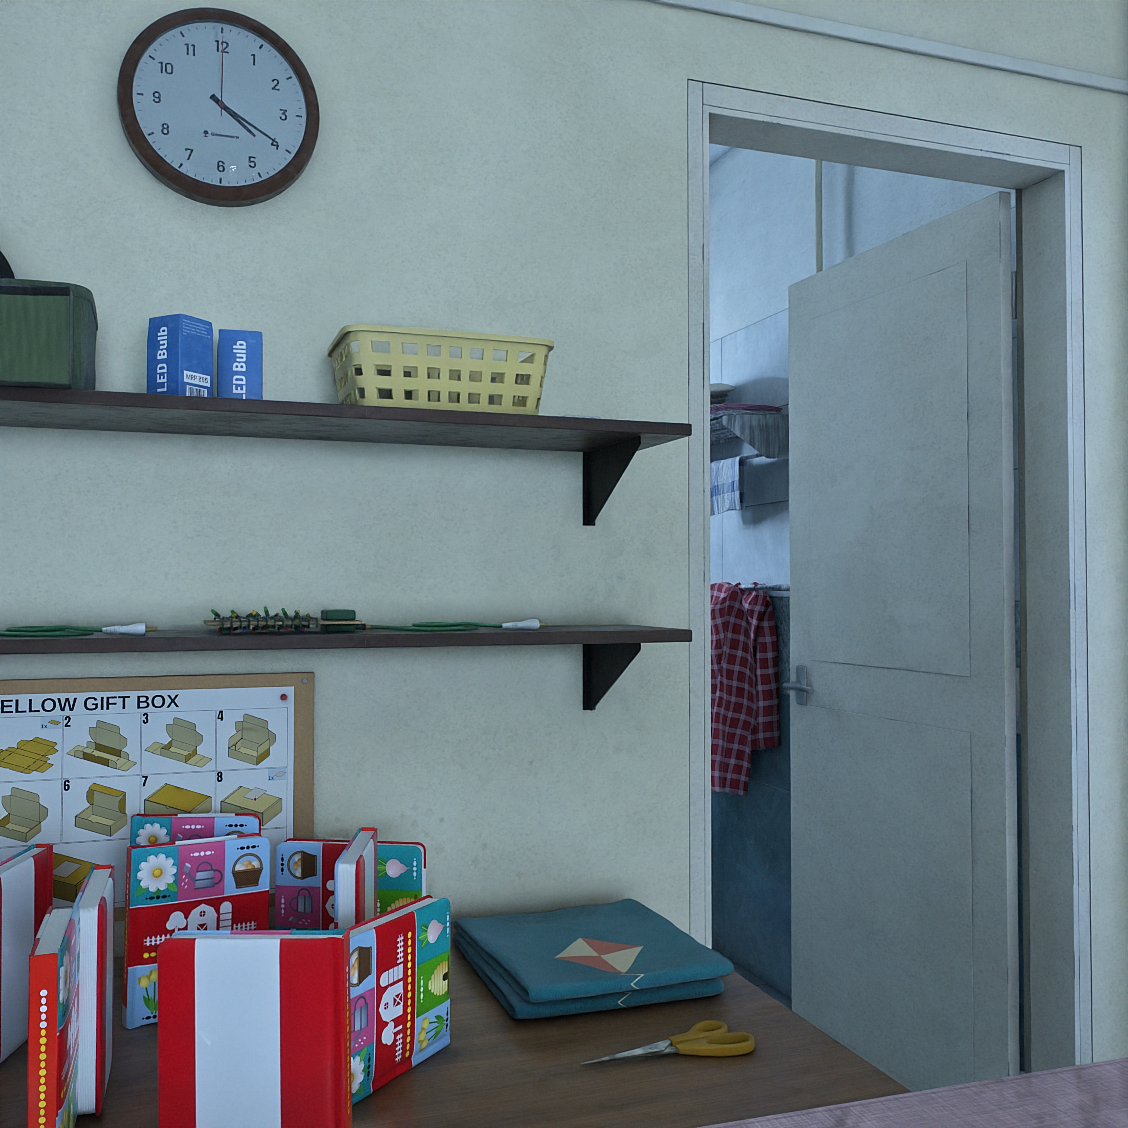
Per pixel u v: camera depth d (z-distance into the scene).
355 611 1.689
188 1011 0.973
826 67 2.000
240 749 1.616
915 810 2.543
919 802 2.530
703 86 1.916
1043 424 2.229
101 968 1.071
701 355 1.901
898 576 2.607
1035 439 2.249
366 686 1.692
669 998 1.361
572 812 1.800
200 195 1.599
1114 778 2.185
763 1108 1.095
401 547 1.716
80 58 1.577
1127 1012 2.181
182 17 1.587
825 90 1.998
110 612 1.572
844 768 2.793
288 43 1.676
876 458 2.687
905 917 2.571
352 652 1.686
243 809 1.615
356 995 1.099
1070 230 2.184
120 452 1.582
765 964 3.562
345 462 1.690
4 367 1.292
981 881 2.348
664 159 1.885
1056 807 2.187
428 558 1.730
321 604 1.672
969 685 2.387
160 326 1.453
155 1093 1.127
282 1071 0.967
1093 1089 0.900
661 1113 1.084
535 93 1.809
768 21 1.950
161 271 1.607
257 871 1.374
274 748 1.632
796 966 2.983
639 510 1.853
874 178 3.059
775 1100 1.112
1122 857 2.187
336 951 0.971
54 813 1.530
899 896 2.591
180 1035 0.973
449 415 1.501
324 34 1.695
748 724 3.605
